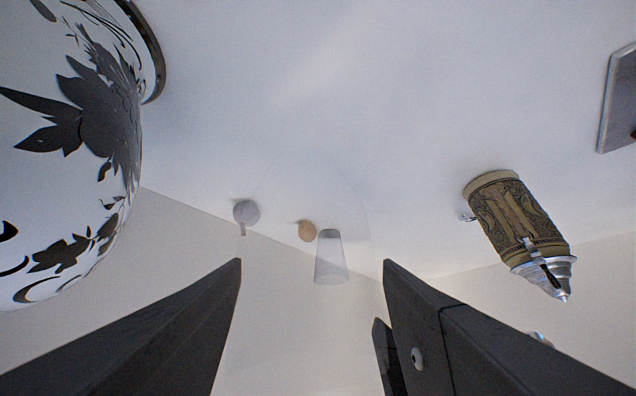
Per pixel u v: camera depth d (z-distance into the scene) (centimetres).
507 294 74.0
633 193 47.1
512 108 30.0
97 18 17.2
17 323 24.8
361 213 49.8
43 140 9.9
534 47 24.2
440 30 22.6
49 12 12.7
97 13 17.5
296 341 50.4
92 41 15.1
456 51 24.2
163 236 39.4
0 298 10.9
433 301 6.0
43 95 10.2
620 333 56.2
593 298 61.6
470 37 23.2
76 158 11.1
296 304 54.9
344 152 35.3
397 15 21.5
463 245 65.7
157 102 27.7
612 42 24.0
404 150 35.4
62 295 28.0
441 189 43.8
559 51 24.6
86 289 29.8
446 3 20.9
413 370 6.8
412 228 56.3
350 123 31.1
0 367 22.9
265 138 32.6
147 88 24.0
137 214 37.9
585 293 62.9
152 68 23.1
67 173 10.7
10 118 8.9
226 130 31.3
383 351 13.6
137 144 17.2
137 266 34.9
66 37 12.8
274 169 37.8
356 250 66.1
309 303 58.2
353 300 73.0
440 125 31.8
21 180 9.2
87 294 29.6
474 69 25.8
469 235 60.5
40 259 10.7
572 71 26.4
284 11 21.0
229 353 39.2
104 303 30.4
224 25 21.7
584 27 22.9
